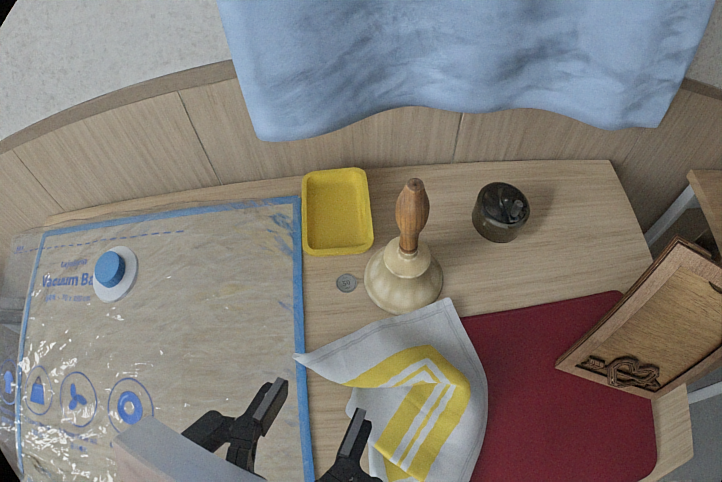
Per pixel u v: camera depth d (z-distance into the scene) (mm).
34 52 229
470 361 351
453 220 438
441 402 317
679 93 365
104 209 457
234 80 338
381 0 203
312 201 448
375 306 389
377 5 205
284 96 238
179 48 292
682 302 221
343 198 451
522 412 326
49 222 449
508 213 391
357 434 207
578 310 375
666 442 288
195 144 404
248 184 468
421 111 404
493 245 422
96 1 217
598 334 281
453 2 203
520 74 256
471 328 371
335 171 447
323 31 206
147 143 387
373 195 456
